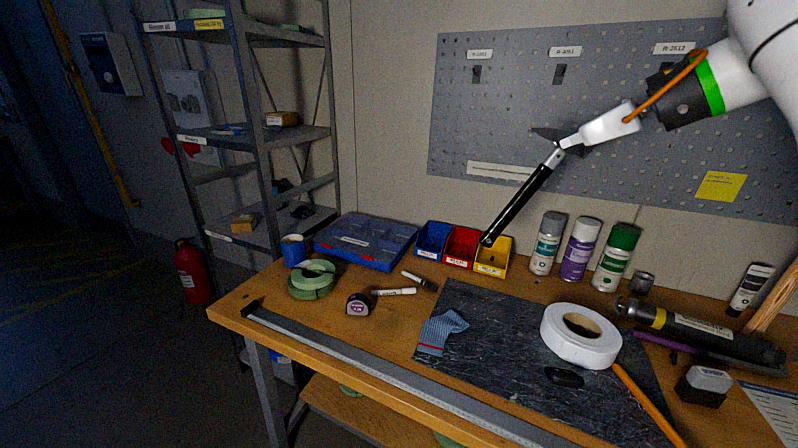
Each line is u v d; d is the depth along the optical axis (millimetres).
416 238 1176
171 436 1285
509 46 850
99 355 1644
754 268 766
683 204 836
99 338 1748
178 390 1468
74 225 2944
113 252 2575
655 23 714
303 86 1216
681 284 913
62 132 2470
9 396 1427
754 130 713
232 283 2087
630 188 857
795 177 713
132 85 1622
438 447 1092
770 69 313
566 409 574
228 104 1436
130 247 2653
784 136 708
